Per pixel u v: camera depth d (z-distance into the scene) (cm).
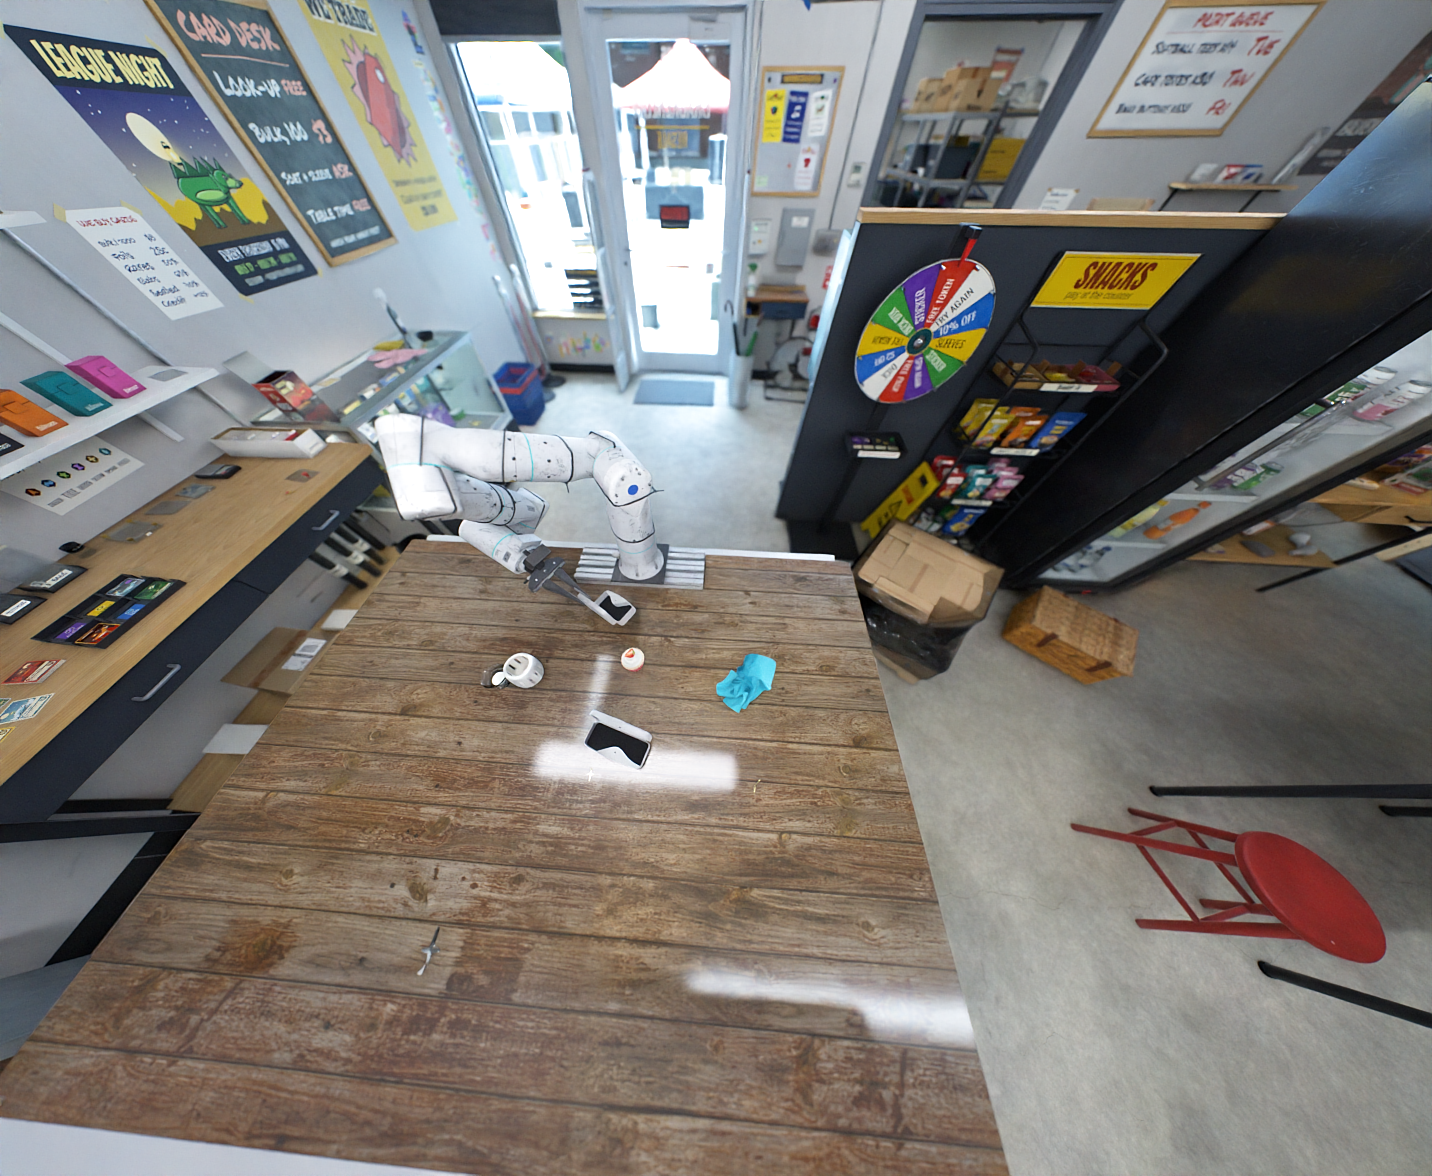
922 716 162.8
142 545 109.0
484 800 75.5
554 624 102.0
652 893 66.5
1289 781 147.0
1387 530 238.2
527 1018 57.2
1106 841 134.6
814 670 93.6
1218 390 118.7
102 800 113.7
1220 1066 102.5
